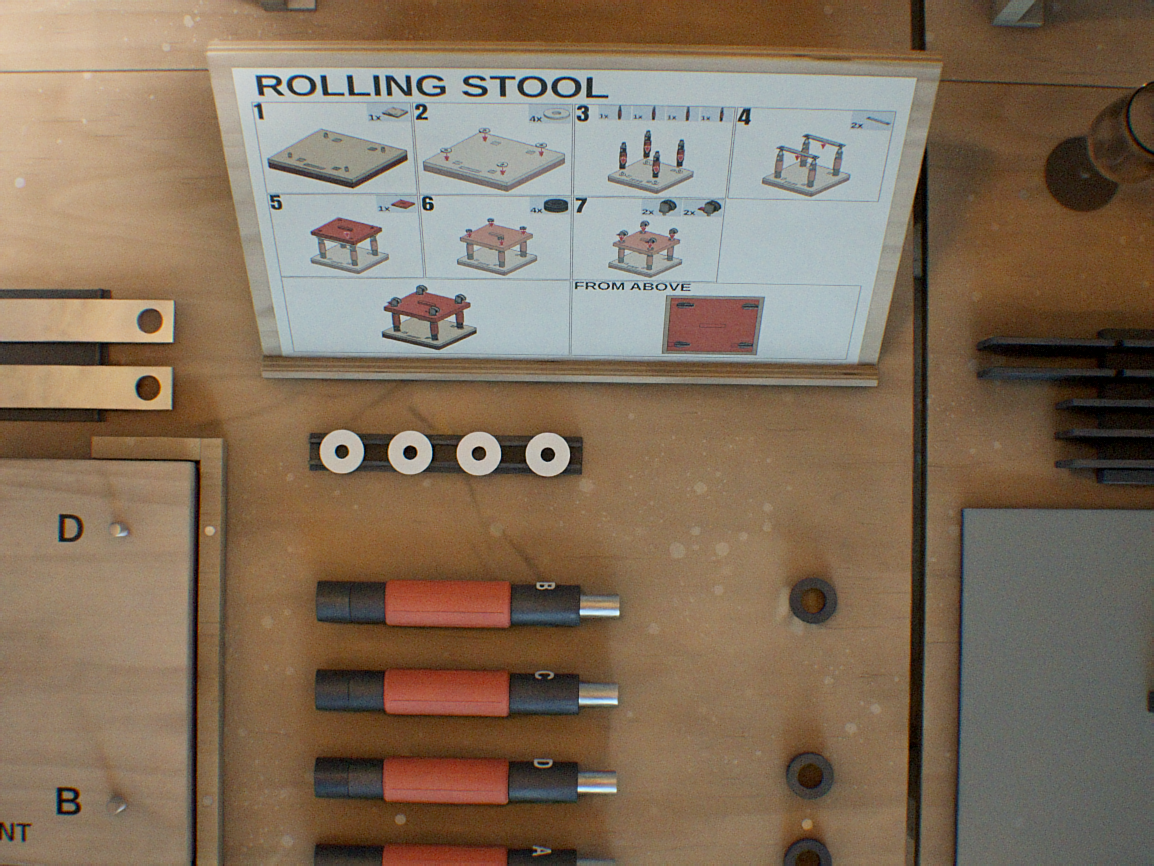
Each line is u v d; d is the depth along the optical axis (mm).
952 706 1427
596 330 1394
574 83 1188
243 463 1434
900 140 1225
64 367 1422
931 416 1438
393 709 1399
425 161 1248
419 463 1420
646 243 1314
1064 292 1443
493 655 1428
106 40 1450
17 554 1383
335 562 1431
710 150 1236
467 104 1204
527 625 1429
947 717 1427
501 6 1452
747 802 1423
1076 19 1453
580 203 1280
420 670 1405
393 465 1420
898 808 1424
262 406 1437
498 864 1389
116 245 1442
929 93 1190
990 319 1442
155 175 1445
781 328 1389
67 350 1435
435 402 1437
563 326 1390
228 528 1432
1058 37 1452
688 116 1211
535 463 1420
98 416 1426
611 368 1421
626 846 1422
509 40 1451
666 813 1423
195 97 1448
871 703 1427
